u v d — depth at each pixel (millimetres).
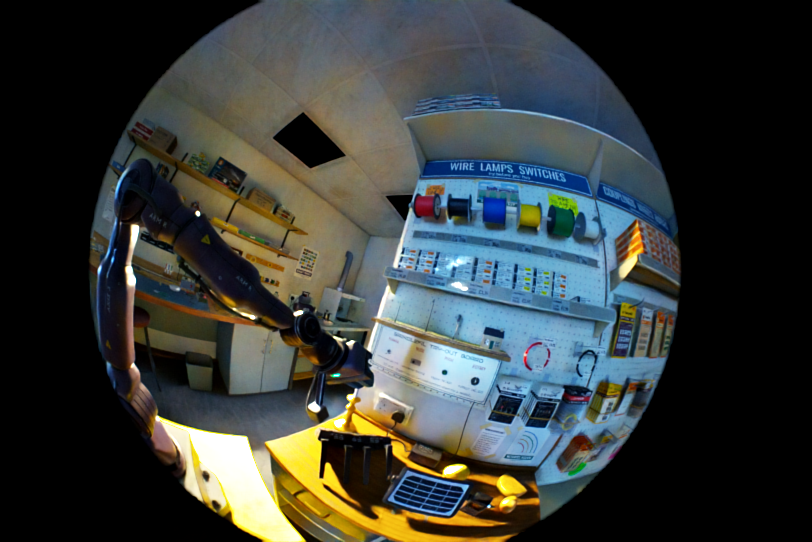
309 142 1232
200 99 434
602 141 173
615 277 254
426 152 769
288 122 989
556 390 271
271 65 427
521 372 405
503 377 398
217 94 489
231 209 1314
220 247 142
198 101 442
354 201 2187
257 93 638
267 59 367
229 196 1226
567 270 408
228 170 1108
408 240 745
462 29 187
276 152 1401
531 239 503
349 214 2638
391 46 378
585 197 388
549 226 429
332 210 2501
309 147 1300
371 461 357
